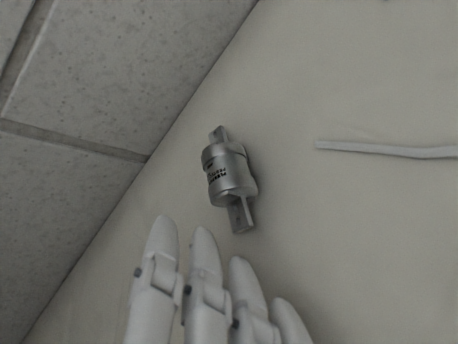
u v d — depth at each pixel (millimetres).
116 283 284
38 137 259
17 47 216
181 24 244
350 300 144
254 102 224
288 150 192
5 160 255
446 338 125
